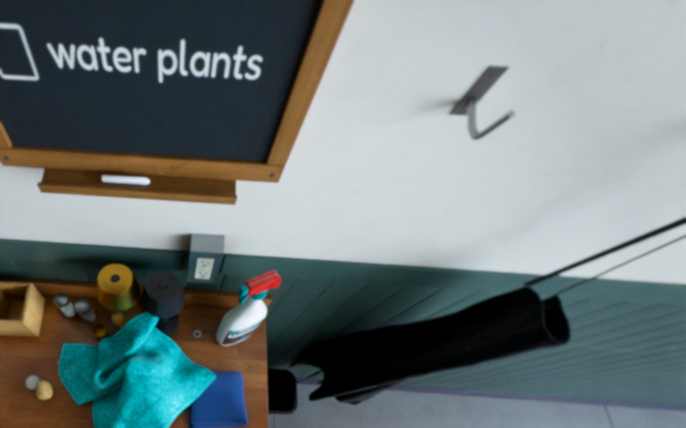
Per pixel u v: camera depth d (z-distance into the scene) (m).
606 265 0.614
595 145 0.396
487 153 0.416
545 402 1.707
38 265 0.763
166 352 0.808
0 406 0.776
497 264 0.635
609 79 0.330
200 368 0.790
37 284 0.820
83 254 0.690
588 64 0.320
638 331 0.868
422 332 0.812
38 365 0.810
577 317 0.818
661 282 0.653
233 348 0.830
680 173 0.424
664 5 0.277
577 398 1.625
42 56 0.339
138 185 0.463
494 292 0.733
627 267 0.615
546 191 0.465
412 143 0.410
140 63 0.338
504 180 0.453
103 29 0.313
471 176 0.450
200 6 0.292
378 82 0.348
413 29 0.304
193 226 0.592
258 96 0.361
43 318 0.852
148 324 0.800
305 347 1.184
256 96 0.361
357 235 0.583
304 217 0.550
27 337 0.834
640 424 1.675
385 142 0.412
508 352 0.600
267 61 0.329
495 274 0.655
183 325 0.850
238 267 0.695
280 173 0.449
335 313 0.895
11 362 0.812
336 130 0.401
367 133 0.402
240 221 0.570
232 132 0.404
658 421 1.681
